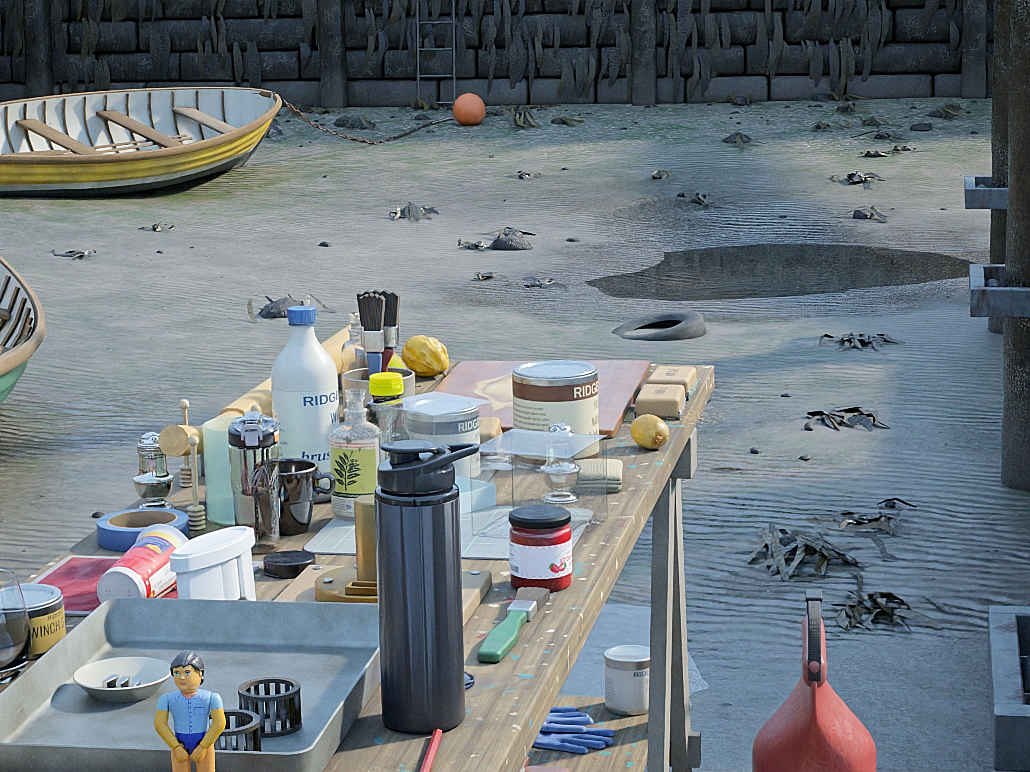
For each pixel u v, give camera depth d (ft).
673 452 9.812
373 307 9.578
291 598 7.403
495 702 6.531
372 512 7.308
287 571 7.833
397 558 6.179
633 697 11.415
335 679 6.725
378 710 6.486
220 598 7.249
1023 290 30.724
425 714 6.256
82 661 6.858
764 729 11.497
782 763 11.267
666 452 9.612
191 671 5.462
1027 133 30.932
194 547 7.267
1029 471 31.767
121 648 7.067
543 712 6.681
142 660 6.772
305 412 8.780
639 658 11.428
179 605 7.116
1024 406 31.651
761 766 11.384
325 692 6.612
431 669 6.234
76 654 6.819
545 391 9.271
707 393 11.190
